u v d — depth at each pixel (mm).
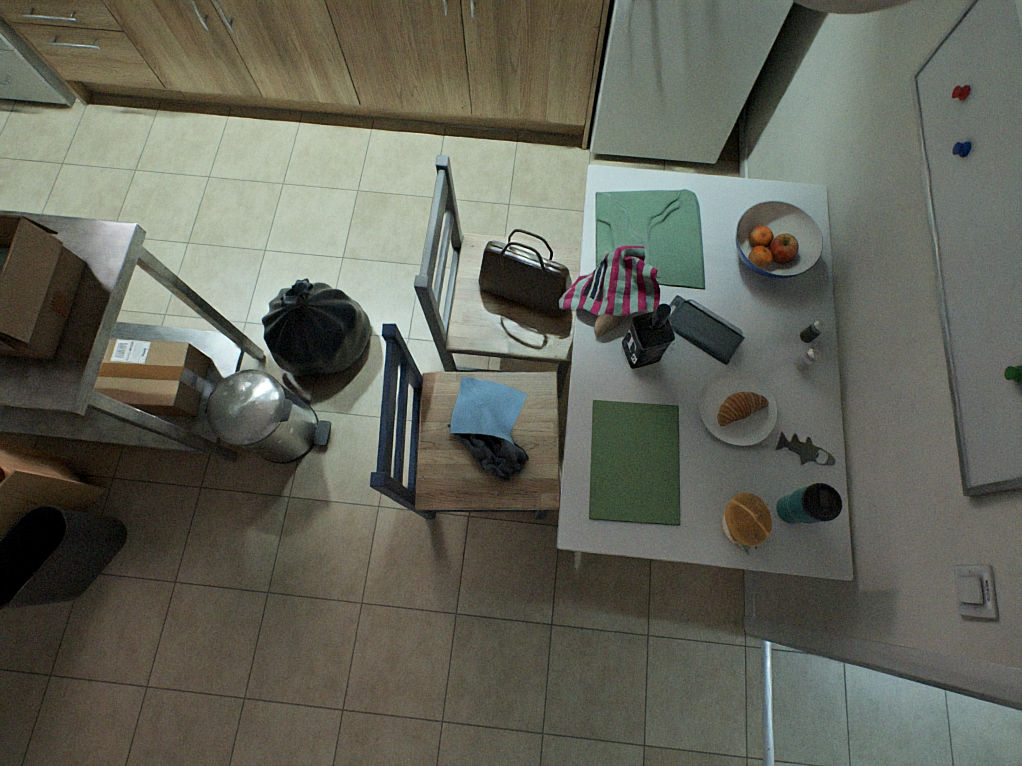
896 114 1444
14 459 1920
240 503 2167
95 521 1980
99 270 1479
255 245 2500
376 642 2023
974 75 1163
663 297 1626
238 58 2363
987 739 1937
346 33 2195
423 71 2327
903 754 1923
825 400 1536
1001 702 1020
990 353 1050
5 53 2424
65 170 2615
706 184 1741
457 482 1735
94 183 2594
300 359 2094
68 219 1525
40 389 1382
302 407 2102
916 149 1349
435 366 2334
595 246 1674
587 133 2556
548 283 1759
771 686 1982
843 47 1761
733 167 2630
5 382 1387
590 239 1682
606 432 1503
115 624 2038
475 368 2126
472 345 1870
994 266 1061
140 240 1542
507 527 2143
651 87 2222
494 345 1870
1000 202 1062
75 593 2024
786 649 2019
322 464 2212
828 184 1769
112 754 1917
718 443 1499
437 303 1703
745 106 2644
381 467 1363
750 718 1954
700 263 1650
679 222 1692
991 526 1024
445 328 1914
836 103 1770
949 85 1236
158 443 2032
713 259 1663
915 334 1285
